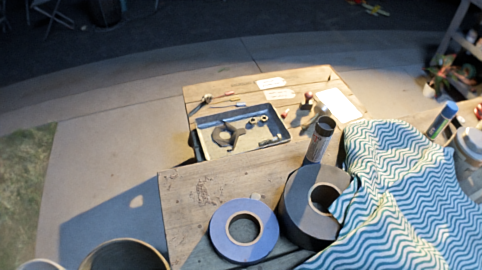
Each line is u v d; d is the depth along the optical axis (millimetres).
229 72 1818
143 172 1239
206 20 2426
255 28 2331
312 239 270
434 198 319
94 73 1816
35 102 1584
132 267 835
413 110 1645
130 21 2435
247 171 376
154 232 1042
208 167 377
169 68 1854
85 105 1553
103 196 1135
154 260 807
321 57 2028
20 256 897
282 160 391
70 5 2925
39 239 954
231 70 1838
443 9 3650
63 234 988
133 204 1121
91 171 1222
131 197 1144
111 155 1296
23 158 1258
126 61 1920
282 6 2768
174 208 332
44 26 2498
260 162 387
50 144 1326
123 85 1705
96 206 1097
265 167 381
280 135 785
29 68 1890
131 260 793
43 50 2096
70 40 2202
